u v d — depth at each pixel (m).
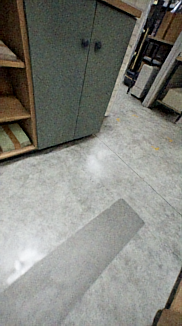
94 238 0.760
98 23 0.671
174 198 1.105
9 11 0.554
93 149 1.285
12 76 0.813
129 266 0.711
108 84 0.983
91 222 0.817
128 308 0.609
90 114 1.088
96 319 0.566
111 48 0.802
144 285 0.675
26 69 0.626
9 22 0.588
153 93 2.261
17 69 0.711
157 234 0.864
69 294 0.592
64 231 0.748
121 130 1.655
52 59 0.646
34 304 0.553
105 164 1.185
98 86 0.937
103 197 0.955
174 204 1.062
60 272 0.630
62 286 0.602
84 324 0.551
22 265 0.617
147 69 2.317
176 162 1.464
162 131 1.908
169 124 2.140
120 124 1.755
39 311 0.545
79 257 0.685
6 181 0.866
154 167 1.317
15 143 0.909
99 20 0.665
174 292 0.689
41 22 0.542
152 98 2.309
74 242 0.724
